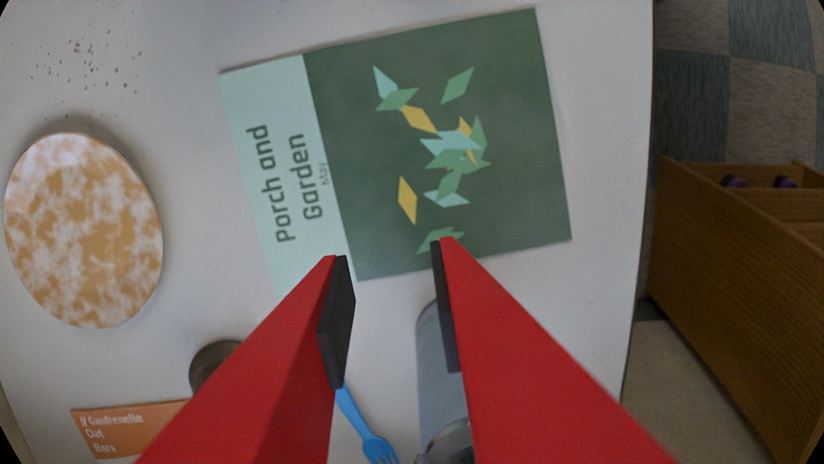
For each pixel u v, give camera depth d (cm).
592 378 5.8
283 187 53.8
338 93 51.5
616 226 55.8
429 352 48.5
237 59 50.9
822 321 66.6
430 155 53.2
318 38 50.6
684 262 117.3
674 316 121.8
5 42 48.9
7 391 61.2
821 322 66.9
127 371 59.6
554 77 51.8
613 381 60.6
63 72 50.6
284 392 6.8
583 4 50.0
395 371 59.7
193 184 54.0
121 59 50.5
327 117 52.1
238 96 51.4
